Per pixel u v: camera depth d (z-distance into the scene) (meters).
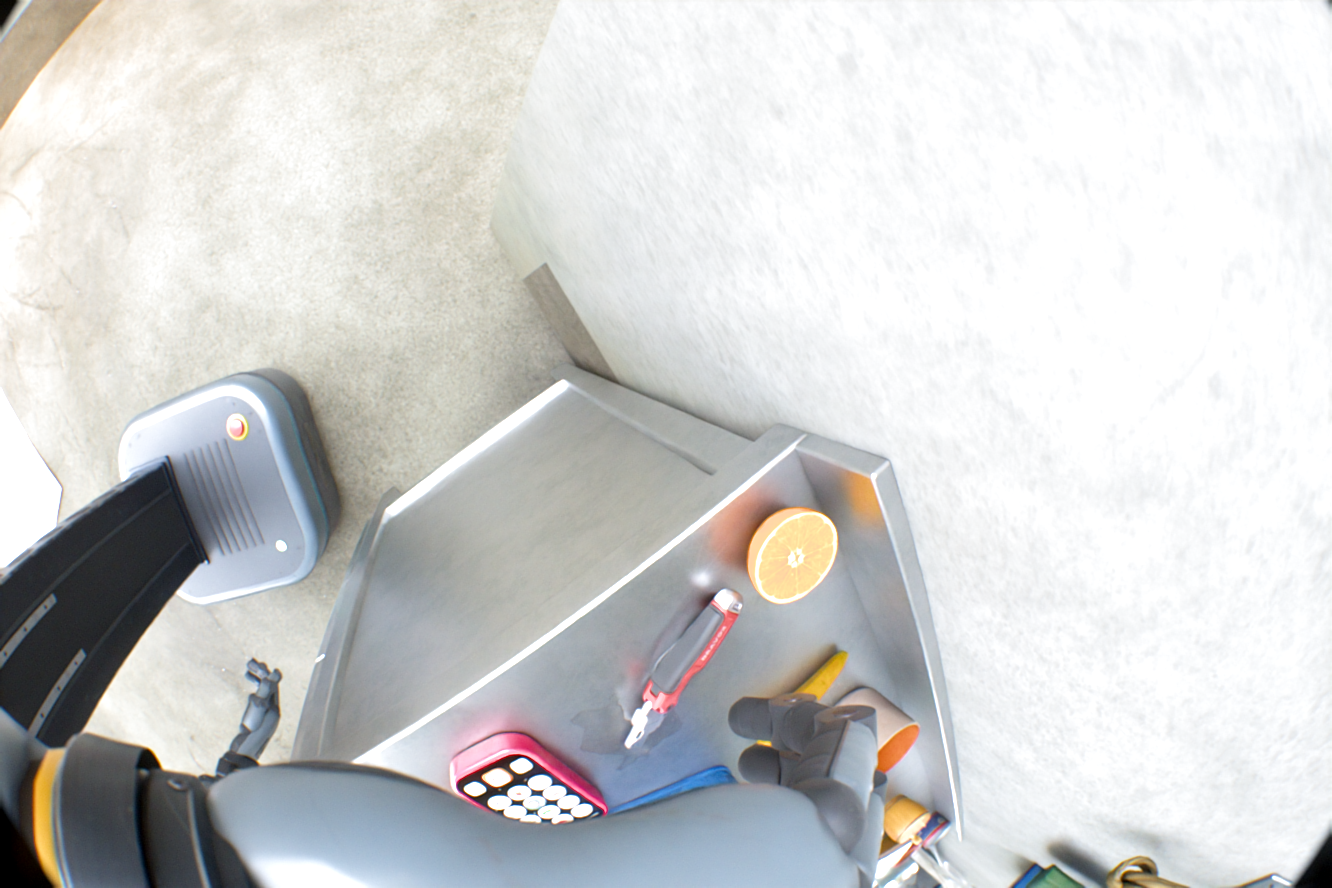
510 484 0.640
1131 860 0.140
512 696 0.290
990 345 0.165
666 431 0.497
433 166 0.903
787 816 0.056
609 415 0.670
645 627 0.322
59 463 0.521
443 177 0.918
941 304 0.176
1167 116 0.058
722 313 0.350
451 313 0.991
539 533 0.476
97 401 0.592
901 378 0.226
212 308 0.737
